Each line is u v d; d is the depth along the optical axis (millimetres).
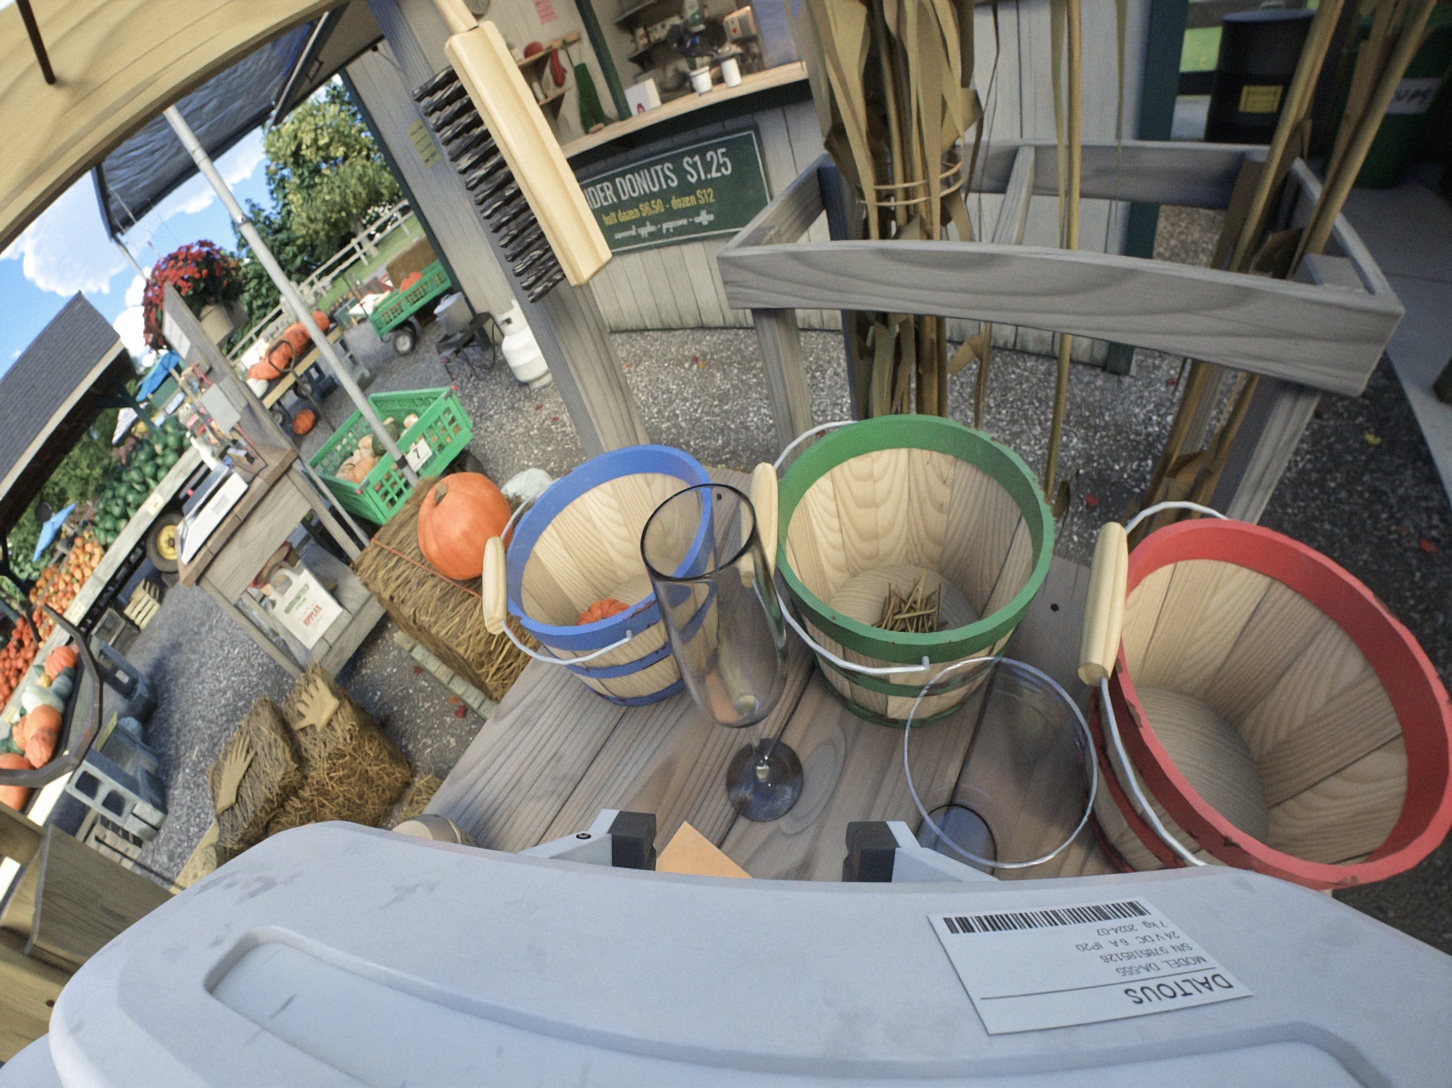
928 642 237
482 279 3447
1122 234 986
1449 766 71
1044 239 1192
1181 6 518
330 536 3067
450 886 83
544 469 2502
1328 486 703
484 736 514
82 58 149
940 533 353
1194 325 249
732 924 69
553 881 84
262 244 1346
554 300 437
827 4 356
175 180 2759
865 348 669
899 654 253
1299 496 748
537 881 84
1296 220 218
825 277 500
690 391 2310
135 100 176
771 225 609
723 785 378
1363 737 114
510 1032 55
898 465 347
